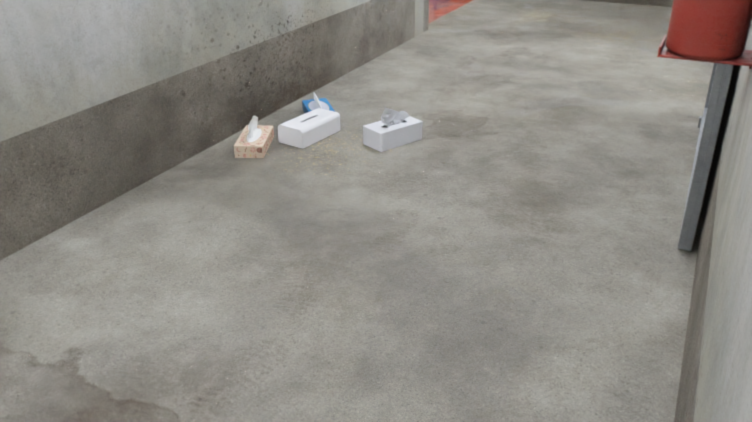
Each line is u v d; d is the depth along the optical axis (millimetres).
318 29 3530
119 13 2338
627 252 2122
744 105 1362
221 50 2863
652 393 1565
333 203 2436
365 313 1846
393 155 2825
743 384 595
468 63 4076
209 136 2899
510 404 1536
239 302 1896
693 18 1361
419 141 2962
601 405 1532
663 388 1579
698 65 4005
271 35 3165
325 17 3570
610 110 3306
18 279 2007
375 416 1506
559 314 1837
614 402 1540
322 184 2578
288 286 1965
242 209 2399
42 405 1543
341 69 3834
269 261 2088
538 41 4549
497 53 4279
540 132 3049
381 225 2288
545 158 2786
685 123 3139
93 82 2294
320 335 1763
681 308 1858
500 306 1871
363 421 1493
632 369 1638
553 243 2174
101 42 2293
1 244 2096
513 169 2690
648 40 4554
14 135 2065
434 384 1596
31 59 2068
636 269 2034
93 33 2256
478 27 4934
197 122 2812
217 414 1514
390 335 1761
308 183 2587
